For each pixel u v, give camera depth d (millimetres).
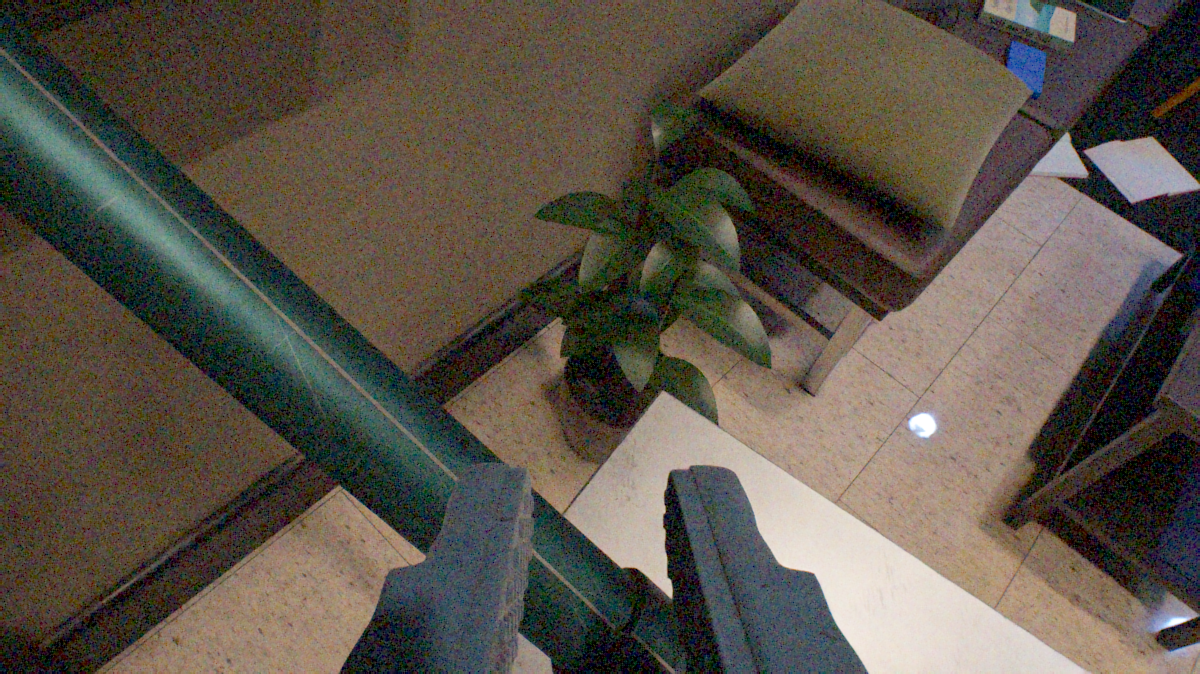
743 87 1121
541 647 168
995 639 350
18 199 131
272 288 143
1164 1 1596
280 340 141
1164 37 2405
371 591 1174
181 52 607
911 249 1089
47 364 700
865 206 1127
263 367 141
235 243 142
